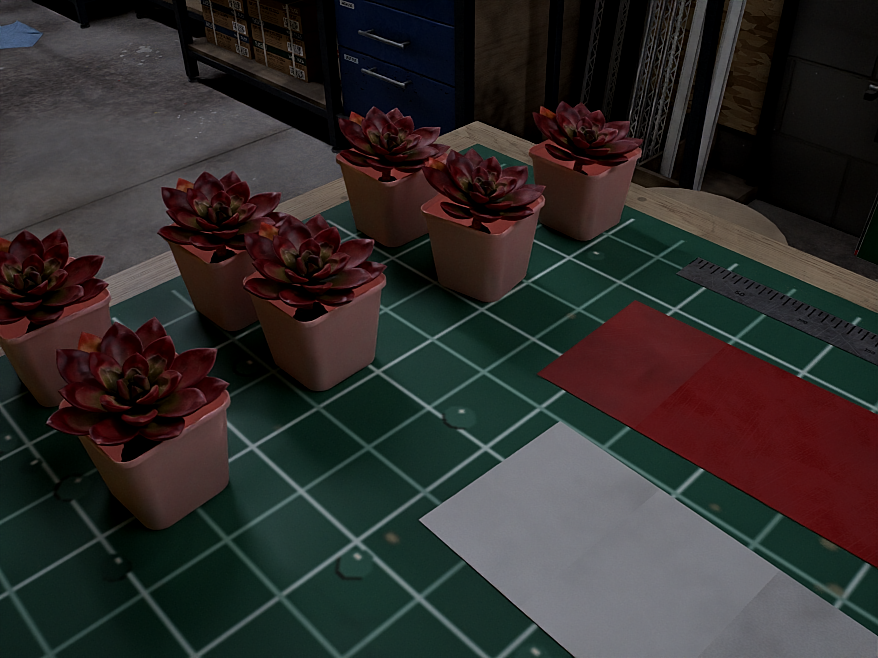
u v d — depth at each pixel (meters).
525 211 0.582
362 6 2.486
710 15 1.964
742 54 2.401
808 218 2.487
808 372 0.553
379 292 0.535
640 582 0.424
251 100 3.294
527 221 0.605
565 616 0.410
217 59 3.238
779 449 0.497
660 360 0.565
